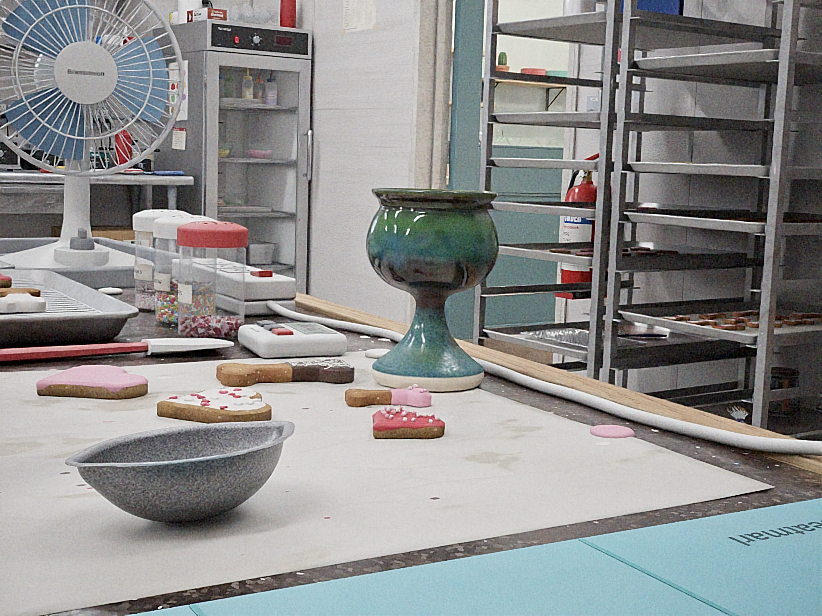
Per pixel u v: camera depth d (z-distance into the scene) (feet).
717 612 1.219
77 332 2.889
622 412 2.246
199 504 1.463
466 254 2.389
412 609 1.198
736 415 9.734
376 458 1.893
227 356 2.793
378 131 16.867
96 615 1.225
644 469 1.879
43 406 2.186
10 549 1.413
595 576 1.312
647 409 2.267
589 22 9.928
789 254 11.056
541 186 17.256
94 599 1.265
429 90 16.058
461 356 2.499
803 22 10.812
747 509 1.685
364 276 17.371
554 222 17.549
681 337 11.647
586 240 12.692
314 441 1.991
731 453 2.013
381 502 1.652
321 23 18.063
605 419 2.245
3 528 1.489
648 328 12.210
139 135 19.100
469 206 2.409
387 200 2.433
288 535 1.485
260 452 1.501
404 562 1.414
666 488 1.776
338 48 17.680
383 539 1.491
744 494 1.762
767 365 8.507
